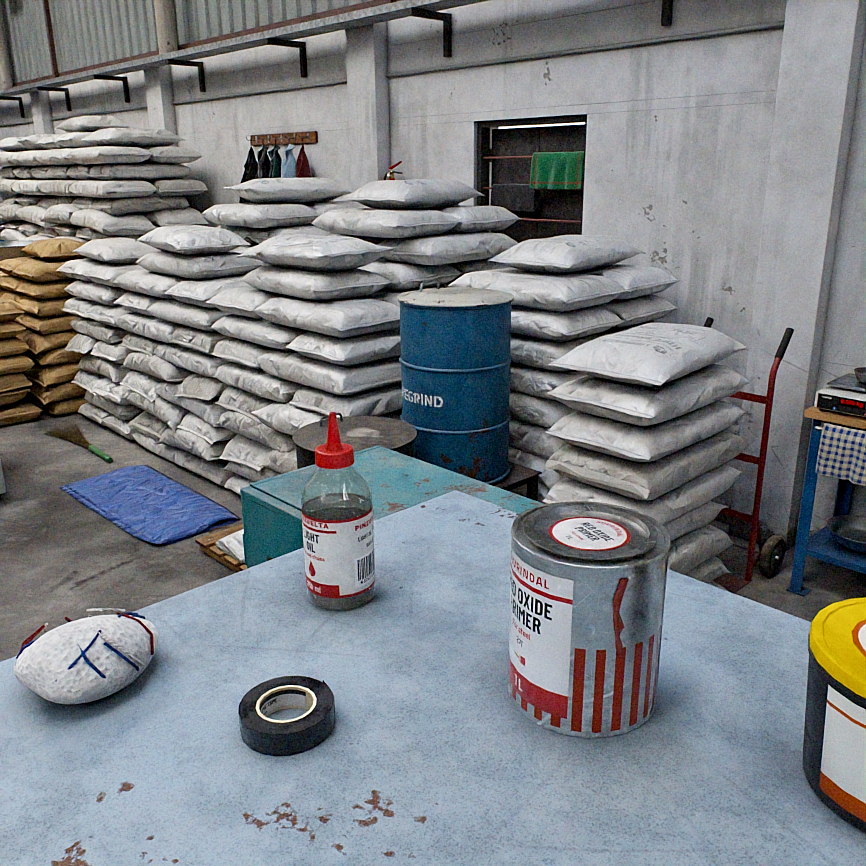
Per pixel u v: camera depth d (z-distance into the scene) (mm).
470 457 3494
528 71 4662
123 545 4207
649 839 476
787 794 509
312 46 5979
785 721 575
